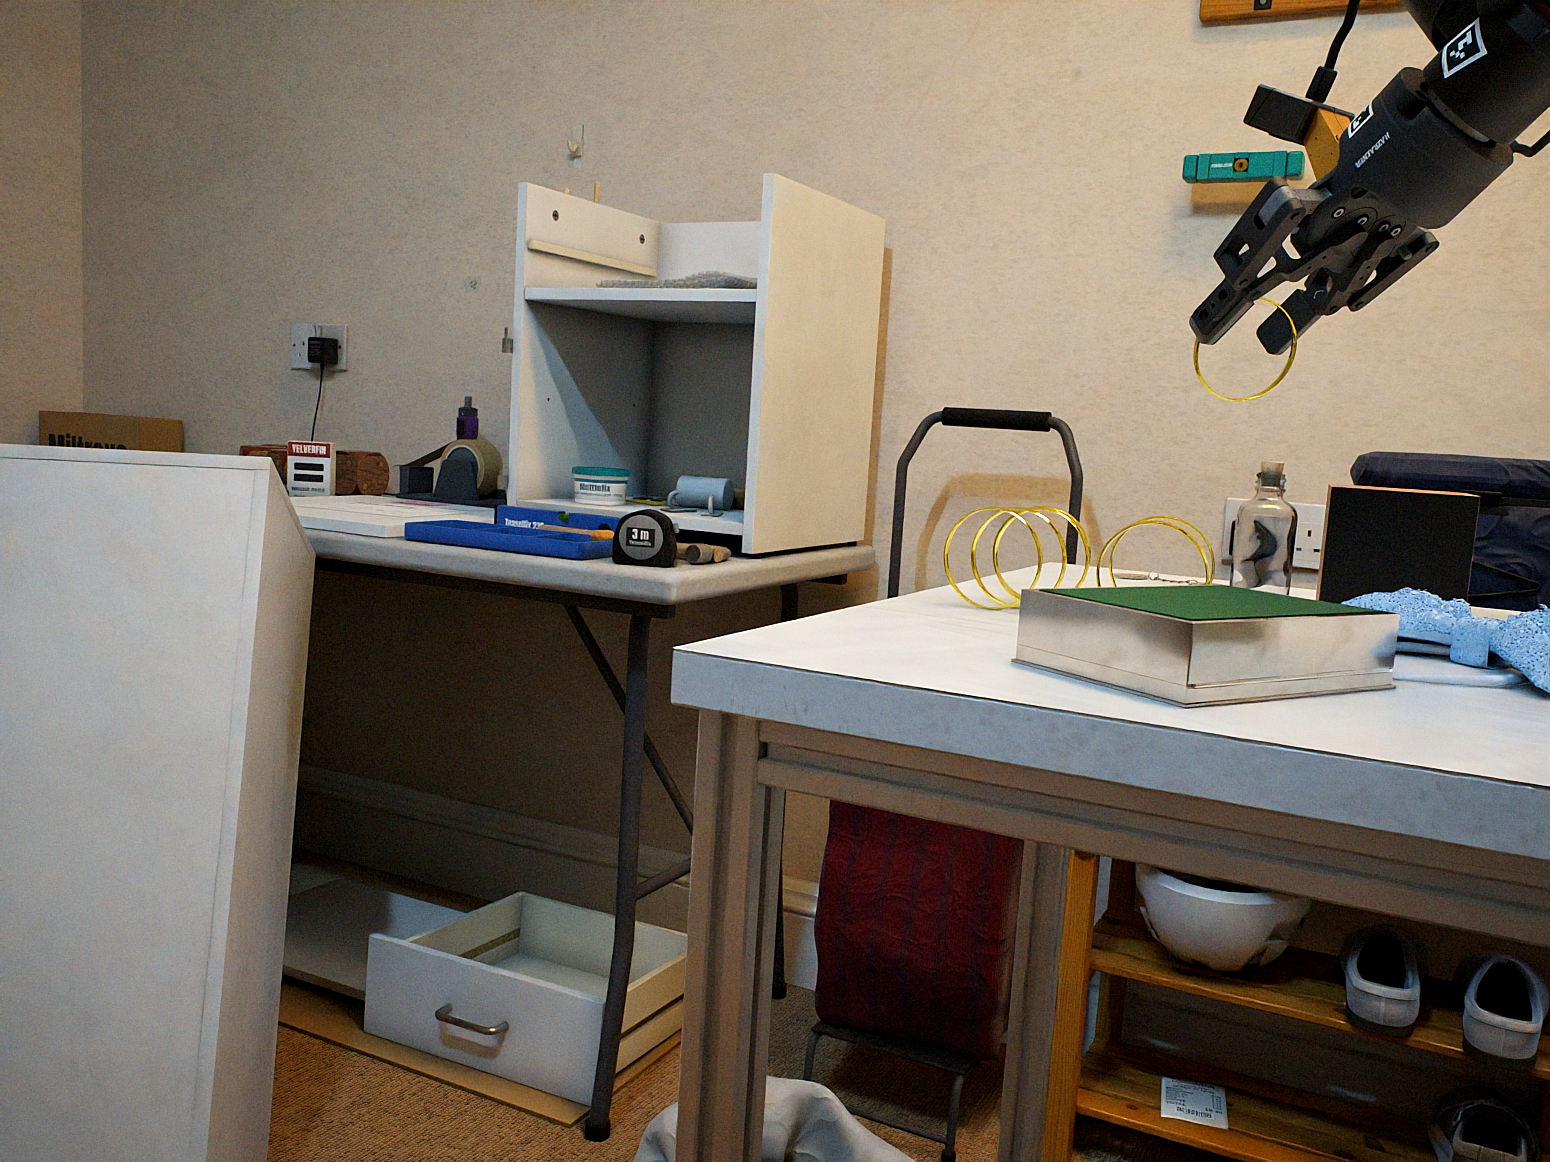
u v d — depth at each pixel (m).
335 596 2.571
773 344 1.664
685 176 2.133
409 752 2.515
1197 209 1.774
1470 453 1.648
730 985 0.622
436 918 2.224
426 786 2.502
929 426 1.842
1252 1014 1.812
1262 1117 1.659
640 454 2.113
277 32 2.518
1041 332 1.886
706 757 0.618
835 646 0.642
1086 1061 1.771
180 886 1.270
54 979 1.227
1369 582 0.859
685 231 2.068
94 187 2.797
